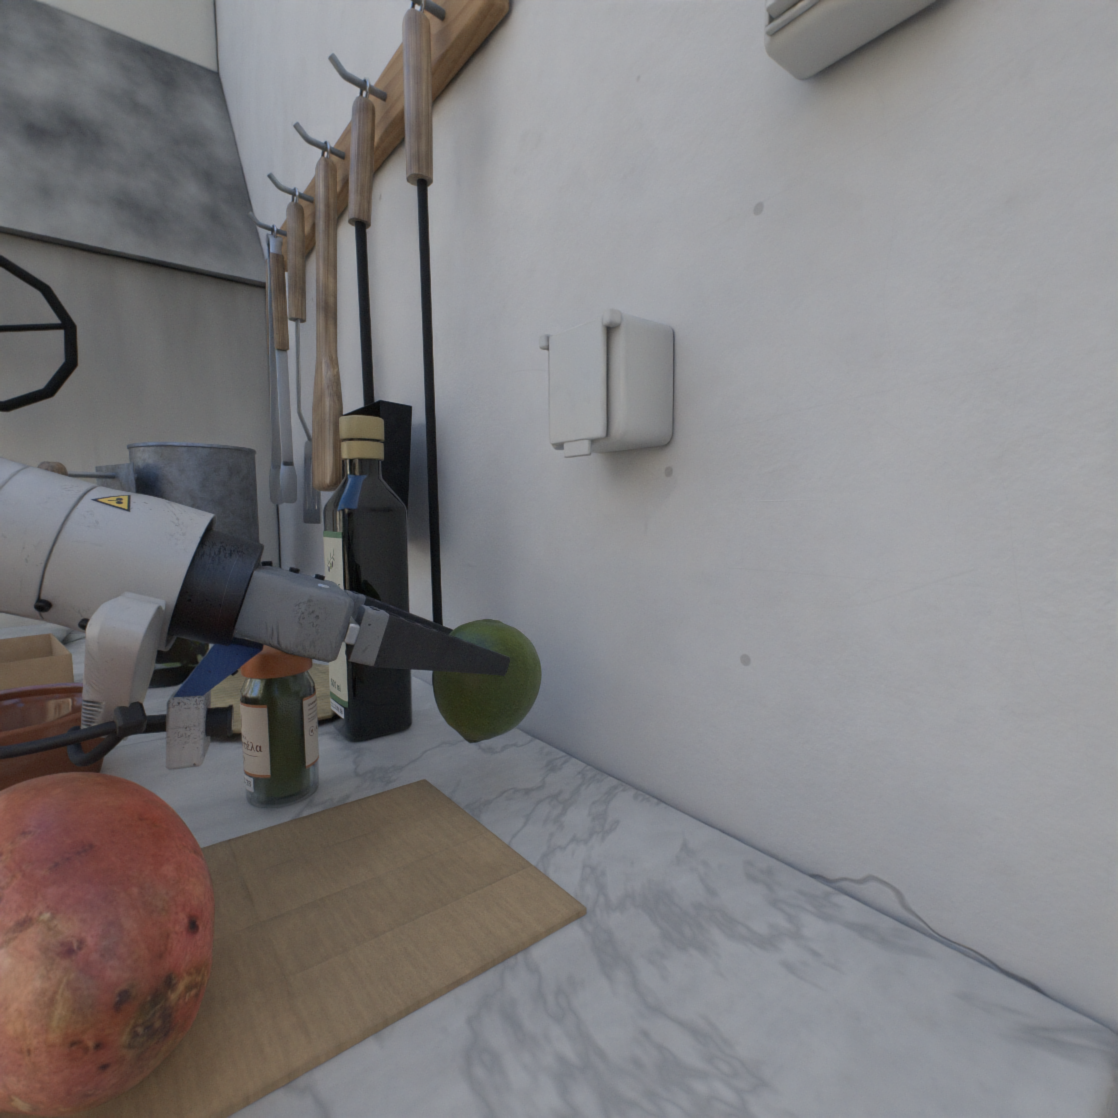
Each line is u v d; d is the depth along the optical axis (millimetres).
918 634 258
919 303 250
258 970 235
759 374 311
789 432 300
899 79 251
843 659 285
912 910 267
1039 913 230
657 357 345
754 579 321
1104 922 215
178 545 281
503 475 509
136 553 272
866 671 276
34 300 894
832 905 275
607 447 372
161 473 802
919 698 259
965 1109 182
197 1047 201
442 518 602
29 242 886
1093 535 211
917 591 257
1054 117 212
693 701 359
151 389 990
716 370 332
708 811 355
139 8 1222
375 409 596
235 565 299
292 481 876
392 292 665
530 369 469
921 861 262
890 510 264
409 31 472
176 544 281
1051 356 217
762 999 223
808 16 244
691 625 357
